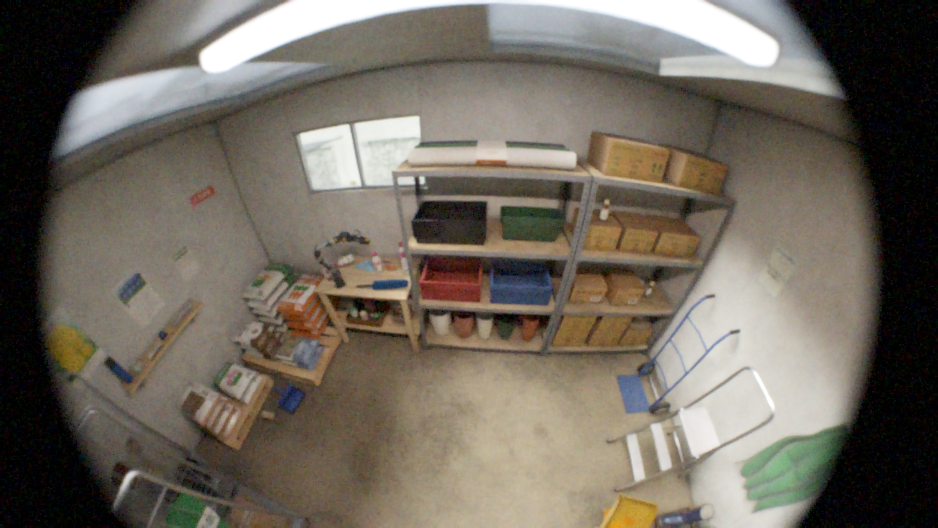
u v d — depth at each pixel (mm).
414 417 1976
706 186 1237
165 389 1281
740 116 1008
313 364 2182
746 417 925
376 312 2593
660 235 1564
